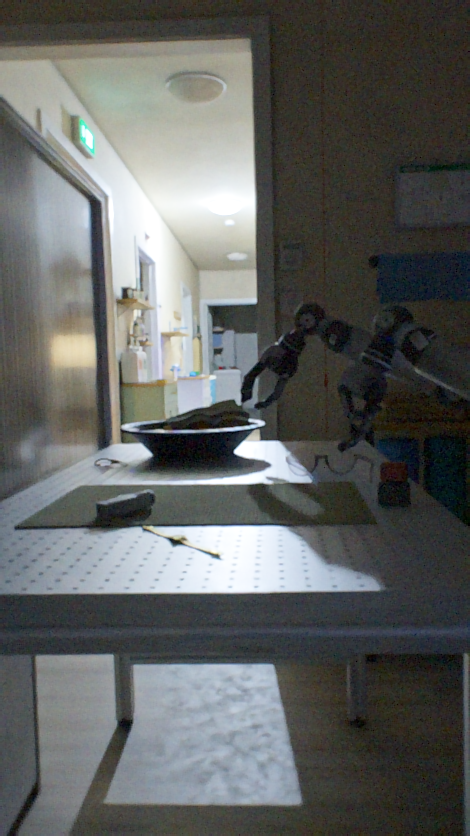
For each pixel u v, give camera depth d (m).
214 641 0.684
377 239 2.602
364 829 1.505
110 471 1.450
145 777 1.709
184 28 2.552
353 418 1.277
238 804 1.597
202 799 1.618
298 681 2.195
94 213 1.861
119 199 5.267
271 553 0.797
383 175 2.583
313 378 2.652
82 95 4.084
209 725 1.943
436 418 2.344
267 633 0.689
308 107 2.573
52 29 2.568
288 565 0.748
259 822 1.534
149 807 1.595
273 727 1.924
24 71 3.206
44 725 1.968
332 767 1.732
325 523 0.931
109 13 2.570
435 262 2.503
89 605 0.676
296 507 1.031
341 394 1.279
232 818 1.549
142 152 5.180
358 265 2.612
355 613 0.675
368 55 2.551
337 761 1.757
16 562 0.787
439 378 1.191
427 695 2.088
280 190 2.600
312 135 2.580
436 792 1.627
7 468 1.219
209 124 4.612
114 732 1.920
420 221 2.586
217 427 1.734
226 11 2.556
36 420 1.372
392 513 0.990
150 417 5.069
